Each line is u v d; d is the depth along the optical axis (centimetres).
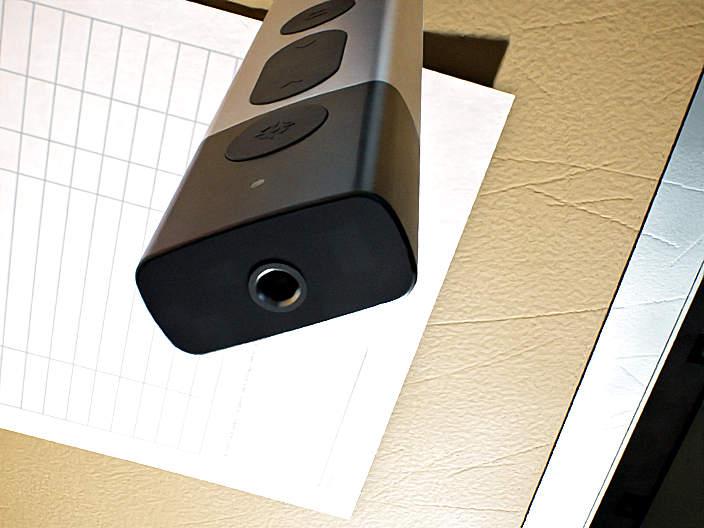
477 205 23.9
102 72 22.7
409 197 9.4
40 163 24.1
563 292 25.0
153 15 21.8
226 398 27.7
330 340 26.2
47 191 24.5
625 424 27.2
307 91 11.3
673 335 25.5
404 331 25.8
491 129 22.5
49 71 22.8
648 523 146.8
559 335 25.8
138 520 30.9
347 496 29.2
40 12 22.0
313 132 10.1
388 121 10.0
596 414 27.1
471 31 21.5
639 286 24.7
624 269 24.5
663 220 23.7
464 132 22.6
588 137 22.7
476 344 26.1
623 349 25.8
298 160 9.5
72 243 25.3
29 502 30.8
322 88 11.2
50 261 25.7
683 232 23.8
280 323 9.3
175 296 9.2
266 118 10.9
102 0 21.7
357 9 13.8
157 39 22.1
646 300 24.9
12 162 24.2
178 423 28.4
